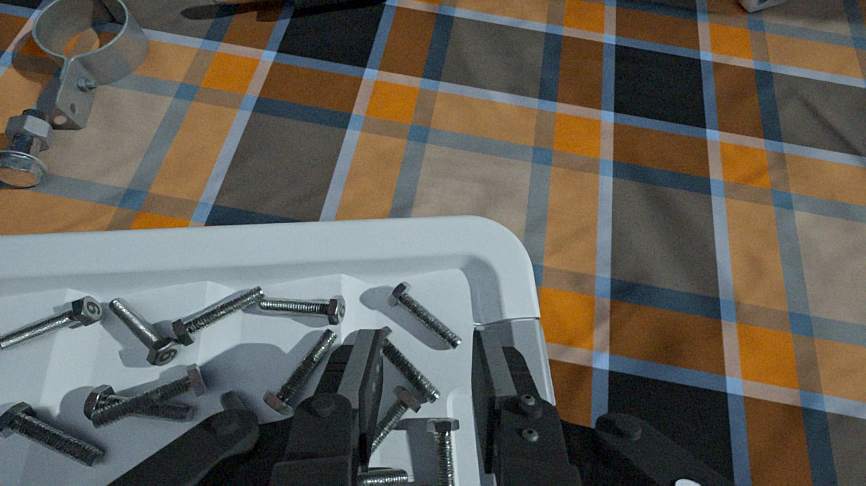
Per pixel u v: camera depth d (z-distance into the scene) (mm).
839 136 387
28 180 319
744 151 376
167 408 147
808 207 358
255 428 87
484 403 108
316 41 398
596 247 334
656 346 308
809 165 374
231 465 82
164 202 330
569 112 382
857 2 456
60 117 354
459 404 161
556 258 329
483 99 383
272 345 165
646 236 340
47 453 147
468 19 418
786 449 286
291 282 174
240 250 167
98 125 353
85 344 162
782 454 285
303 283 173
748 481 278
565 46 411
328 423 88
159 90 369
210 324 160
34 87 363
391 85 383
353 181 345
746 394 298
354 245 170
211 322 159
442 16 418
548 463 72
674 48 417
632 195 353
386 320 172
